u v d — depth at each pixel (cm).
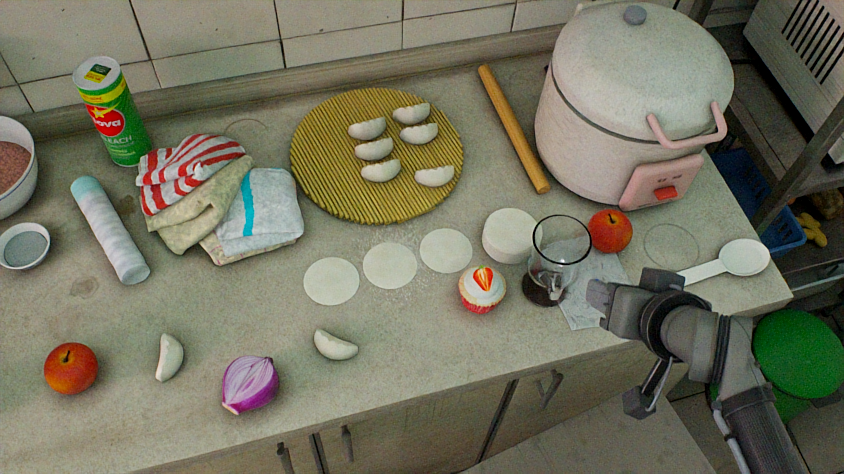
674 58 101.8
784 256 159.4
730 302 108.5
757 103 130.6
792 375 155.8
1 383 95.1
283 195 107.6
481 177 117.9
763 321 164.1
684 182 108.8
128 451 91.7
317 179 114.2
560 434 111.3
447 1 119.1
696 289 109.3
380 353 100.8
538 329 104.2
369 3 114.8
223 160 109.2
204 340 100.2
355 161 116.5
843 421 184.5
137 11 103.6
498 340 102.9
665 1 134.1
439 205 114.5
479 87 128.2
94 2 100.2
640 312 70.3
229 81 118.6
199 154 108.3
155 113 119.1
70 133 116.9
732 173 169.8
